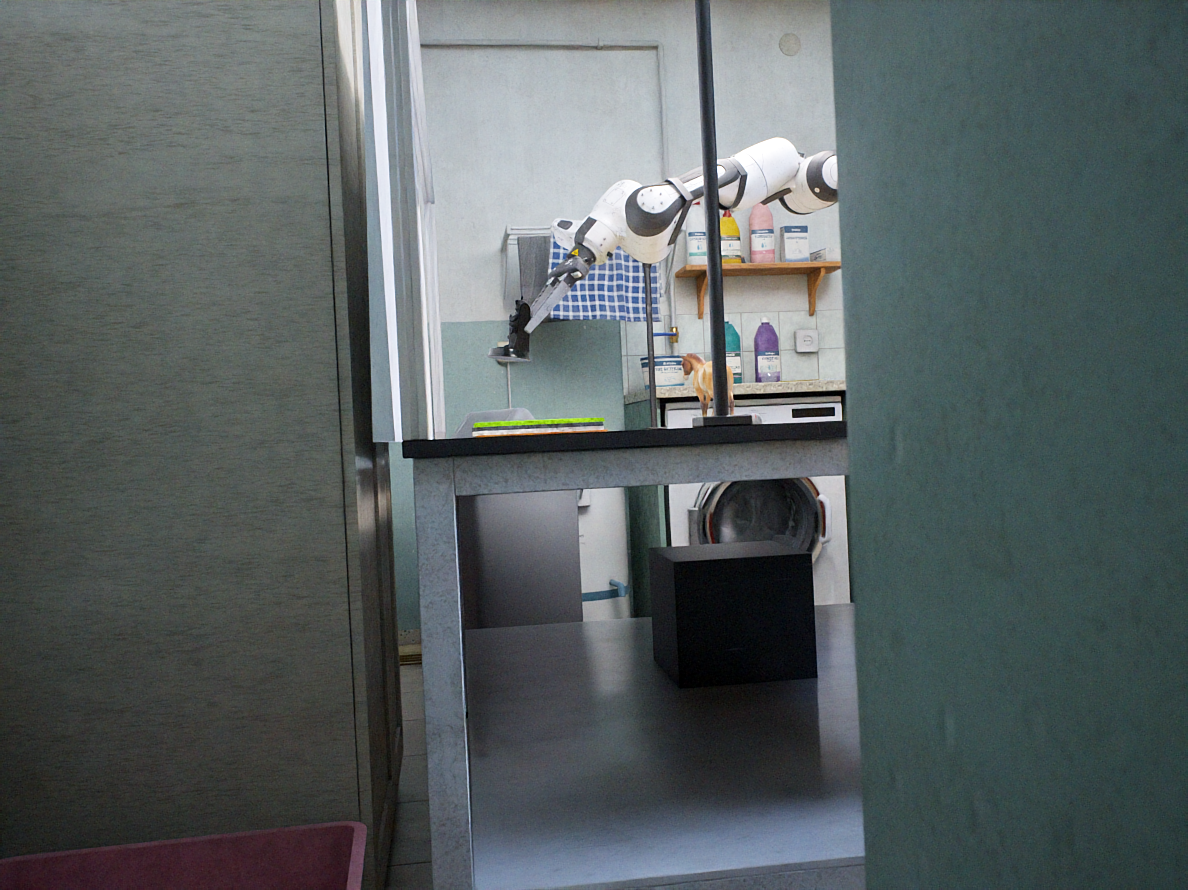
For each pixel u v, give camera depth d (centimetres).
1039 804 30.1
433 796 119.7
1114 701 26.4
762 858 126.5
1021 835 31.1
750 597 213.8
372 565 182.2
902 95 36.6
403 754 256.3
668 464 123.1
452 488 119.9
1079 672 27.8
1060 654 28.7
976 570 33.0
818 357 408.0
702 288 393.3
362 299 189.0
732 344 386.7
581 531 352.7
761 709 193.7
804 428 124.2
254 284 147.0
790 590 214.9
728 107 403.6
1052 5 27.6
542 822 141.8
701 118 126.3
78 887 134.1
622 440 121.4
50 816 143.3
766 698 201.4
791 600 215.0
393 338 136.0
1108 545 26.3
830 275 409.6
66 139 143.5
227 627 146.5
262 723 147.2
